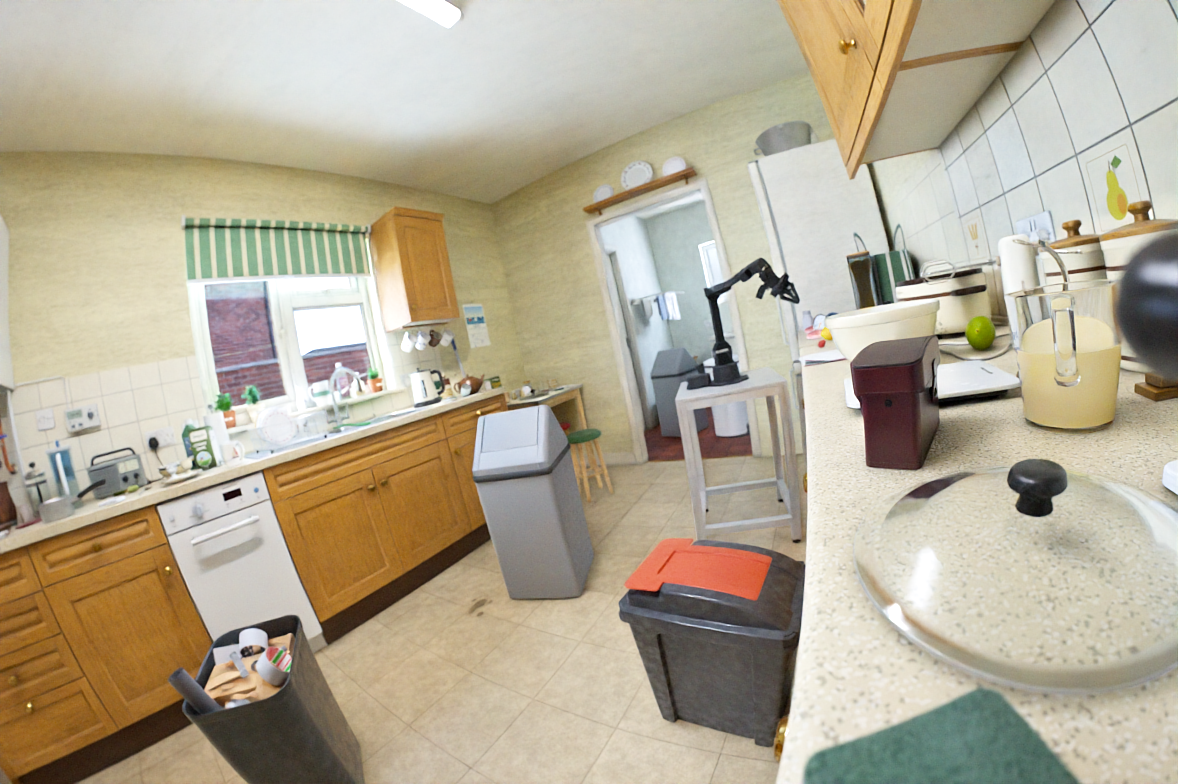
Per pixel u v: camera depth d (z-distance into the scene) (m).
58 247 0.883
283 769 0.522
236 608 1.071
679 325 5.314
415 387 2.328
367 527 1.649
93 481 0.923
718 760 0.694
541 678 1.132
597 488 2.904
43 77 0.492
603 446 3.399
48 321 0.859
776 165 1.780
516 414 1.699
